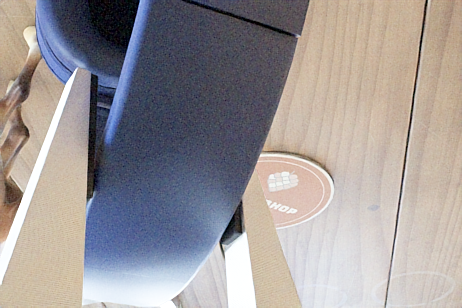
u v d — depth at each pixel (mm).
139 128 123
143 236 139
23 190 454
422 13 328
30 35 325
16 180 444
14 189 300
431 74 365
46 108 383
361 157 427
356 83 369
